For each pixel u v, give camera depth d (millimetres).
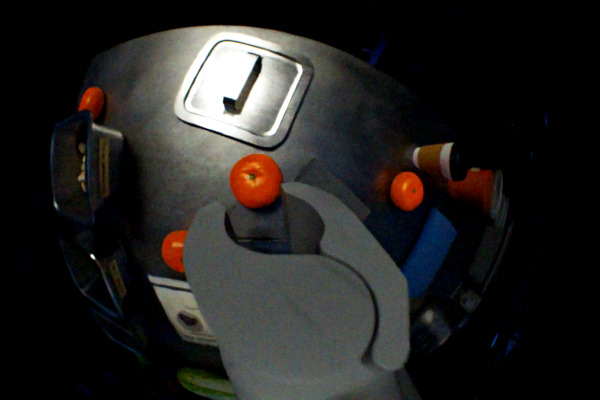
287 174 233
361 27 839
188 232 78
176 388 374
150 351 314
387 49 918
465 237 370
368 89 210
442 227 289
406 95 217
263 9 730
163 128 189
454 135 253
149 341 313
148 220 221
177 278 256
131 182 201
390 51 925
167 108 182
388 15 640
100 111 143
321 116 216
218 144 209
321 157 232
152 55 145
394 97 217
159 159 201
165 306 224
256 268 54
